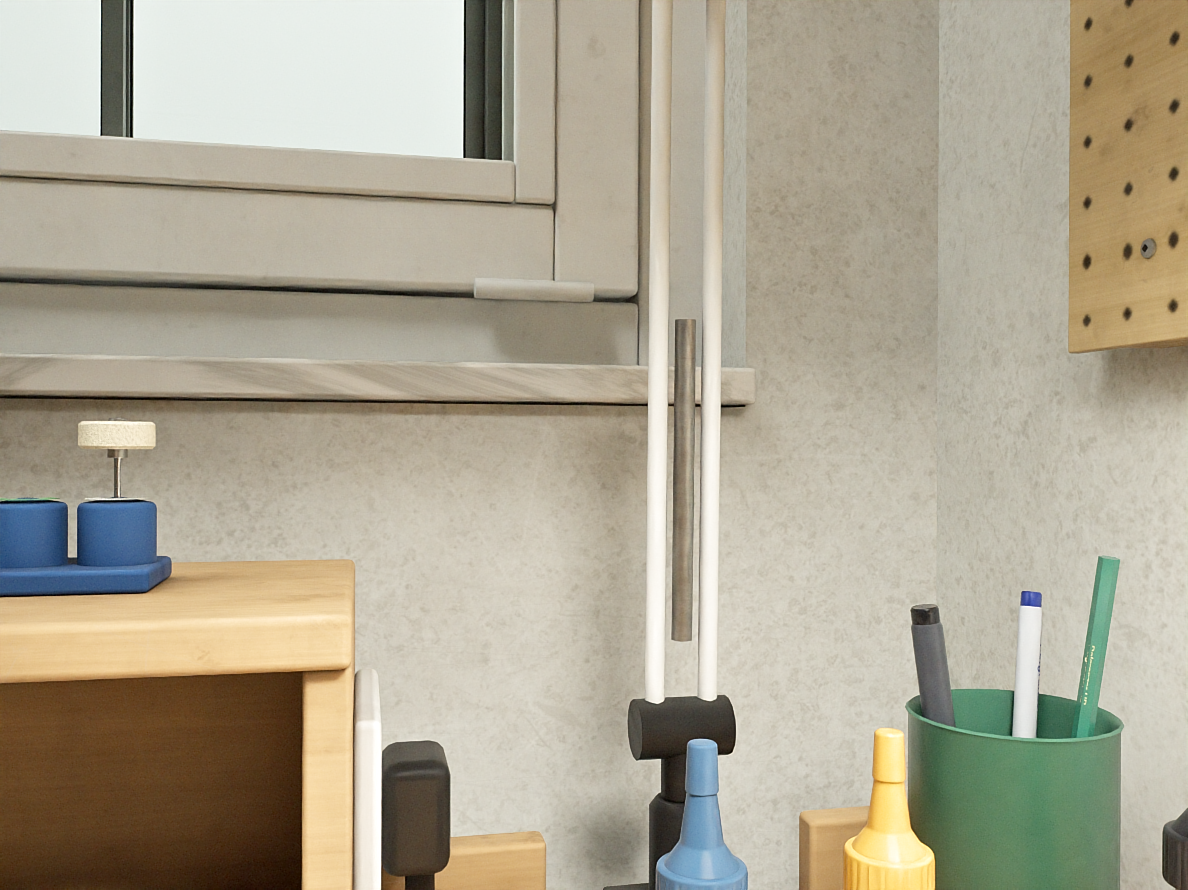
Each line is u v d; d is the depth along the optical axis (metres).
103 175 0.570
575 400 0.557
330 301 0.610
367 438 0.554
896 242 0.618
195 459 0.536
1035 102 0.534
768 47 0.601
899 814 0.292
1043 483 0.527
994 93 0.569
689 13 0.655
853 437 0.613
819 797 0.609
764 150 0.601
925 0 0.621
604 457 0.582
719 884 0.273
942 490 0.618
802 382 0.606
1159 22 0.418
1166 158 0.415
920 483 0.622
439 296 0.647
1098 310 0.453
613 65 0.633
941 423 0.620
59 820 0.414
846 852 0.295
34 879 0.413
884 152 0.616
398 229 0.606
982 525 0.578
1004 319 0.559
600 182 0.632
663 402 0.454
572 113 0.628
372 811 0.336
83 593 0.334
